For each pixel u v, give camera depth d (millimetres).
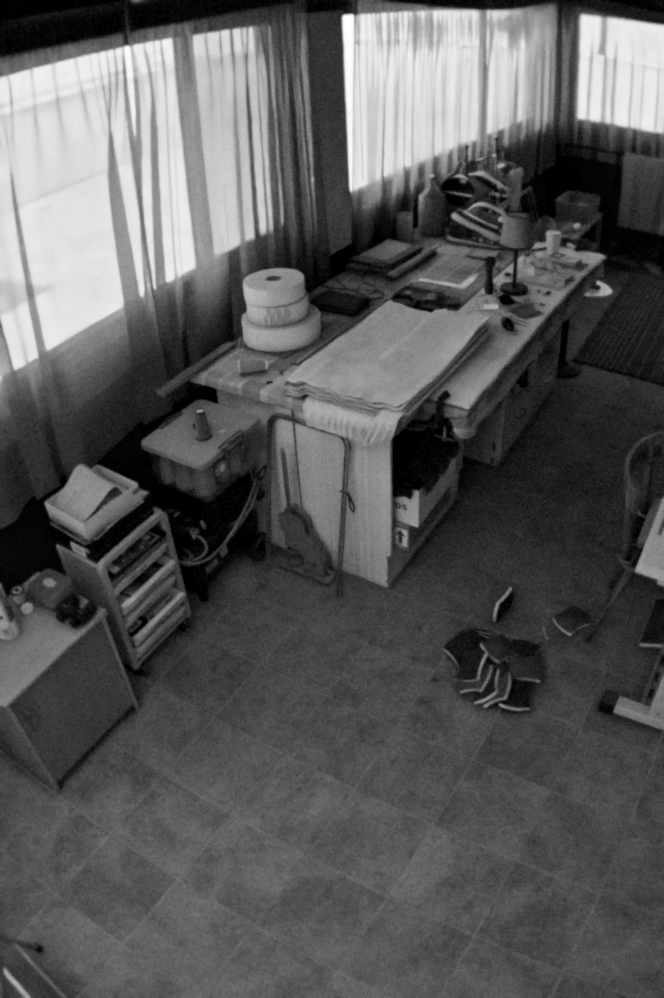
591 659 2922
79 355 2576
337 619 3163
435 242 4241
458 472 3670
